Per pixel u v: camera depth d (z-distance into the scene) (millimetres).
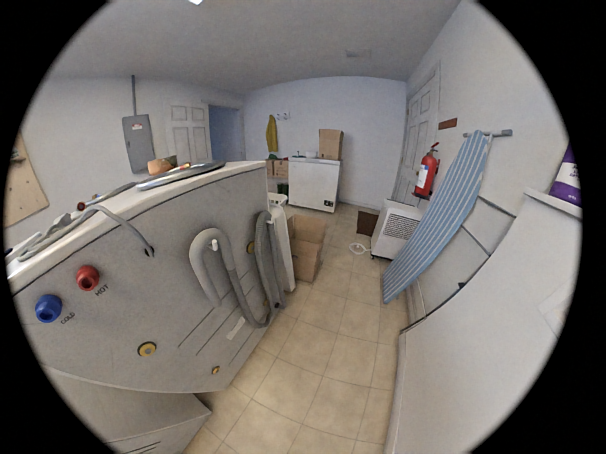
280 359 593
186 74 980
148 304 151
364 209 2410
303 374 510
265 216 427
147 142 1068
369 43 613
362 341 653
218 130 3037
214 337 322
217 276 330
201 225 264
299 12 370
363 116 1723
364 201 2441
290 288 976
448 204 502
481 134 228
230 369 413
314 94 1835
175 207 200
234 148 3119
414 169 1246
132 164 981
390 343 592
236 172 321
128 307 113
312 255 948
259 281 551
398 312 779
